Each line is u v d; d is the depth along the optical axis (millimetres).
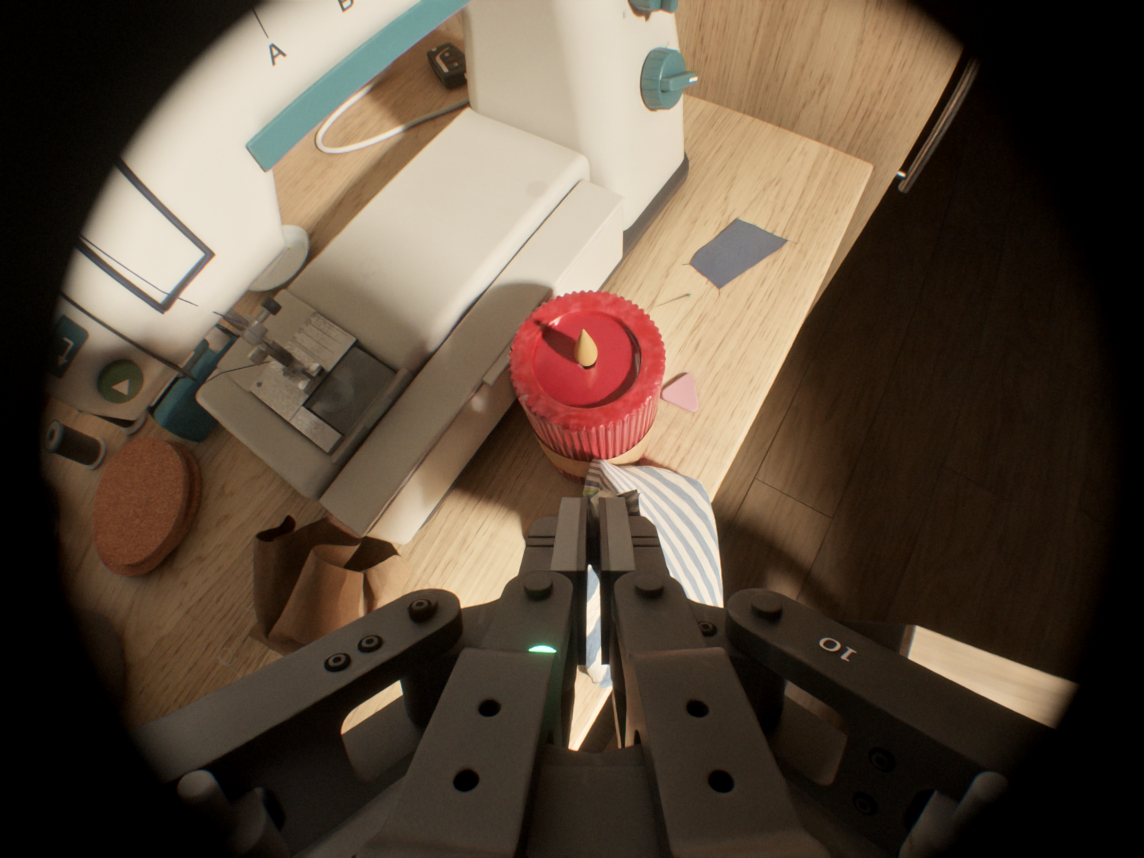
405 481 251
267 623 259
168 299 137
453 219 291
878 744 55
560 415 213
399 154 431
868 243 1249
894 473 1051
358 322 271
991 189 1297
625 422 212
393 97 461
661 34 275
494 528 315
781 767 69
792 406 1116
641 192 348
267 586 255
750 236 373
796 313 351
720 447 322
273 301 218
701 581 244
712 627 77
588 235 290
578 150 301
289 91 134
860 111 394
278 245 165
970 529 999
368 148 438
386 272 281
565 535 101
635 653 60
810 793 65
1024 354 1120
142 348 137
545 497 319
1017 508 1003
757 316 352
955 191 1297
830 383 1128
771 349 343
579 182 304
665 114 320
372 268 283
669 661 57
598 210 296
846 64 364
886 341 1154
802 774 66
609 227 301
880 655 63
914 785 51
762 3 355
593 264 311
